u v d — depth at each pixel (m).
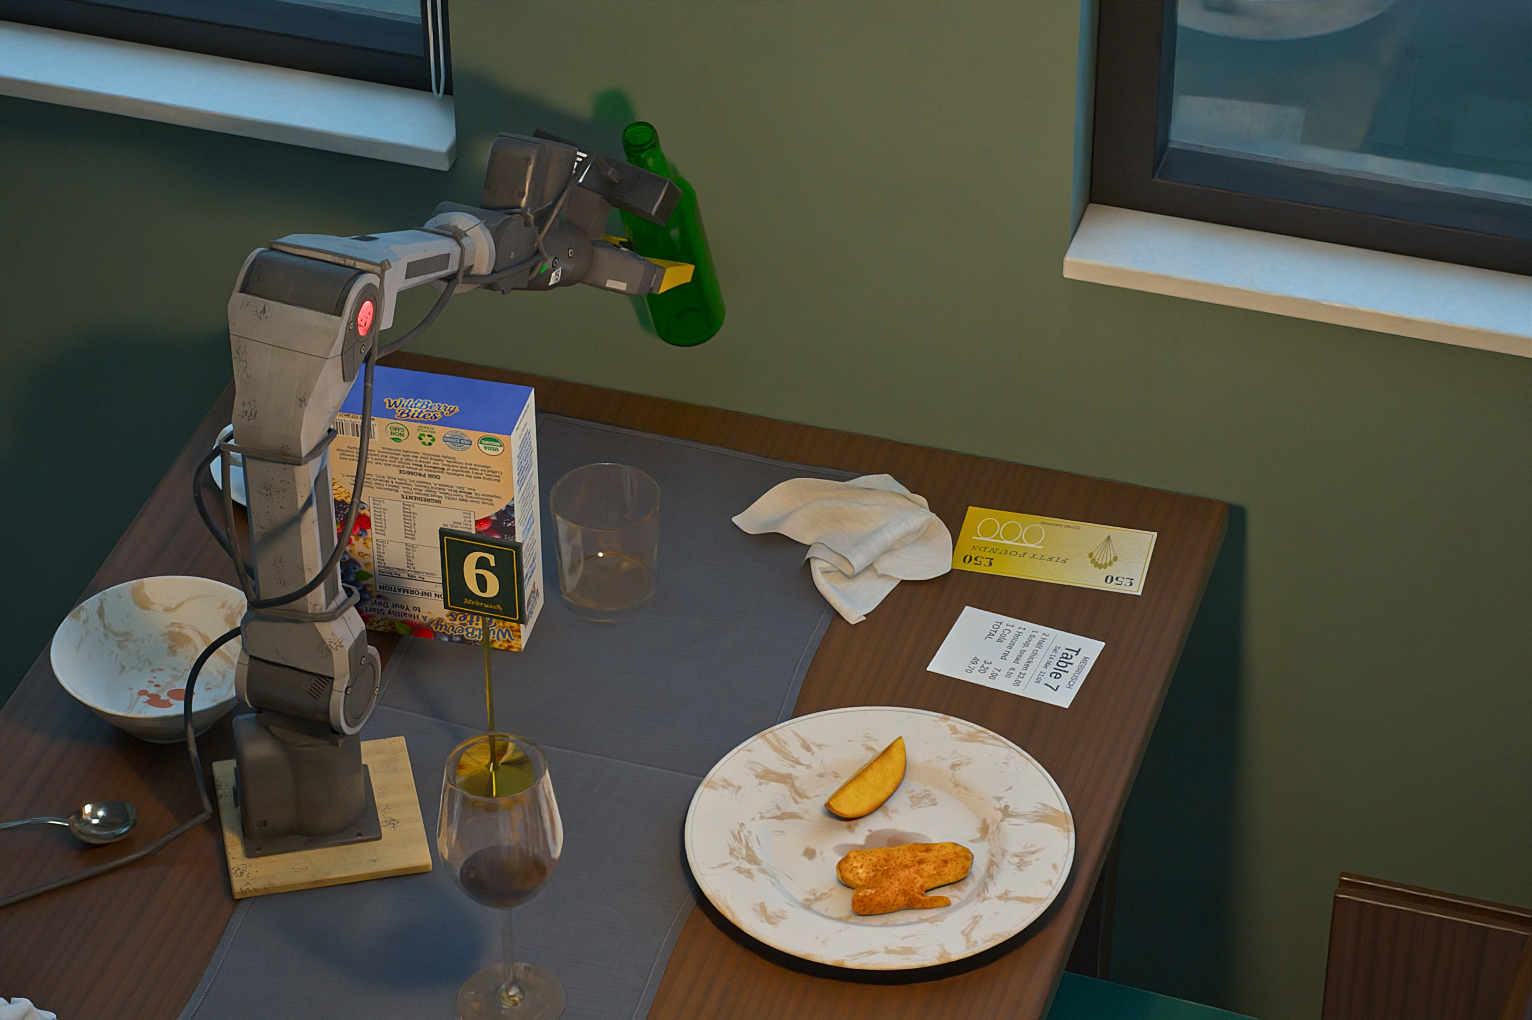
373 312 2.822
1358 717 3.501
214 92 3.485
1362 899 3.475
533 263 3.087
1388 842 3.570
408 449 3.097
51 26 3.564
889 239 3.360
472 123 3.416
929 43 3.241
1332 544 3.405
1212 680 3.524
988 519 3.315
